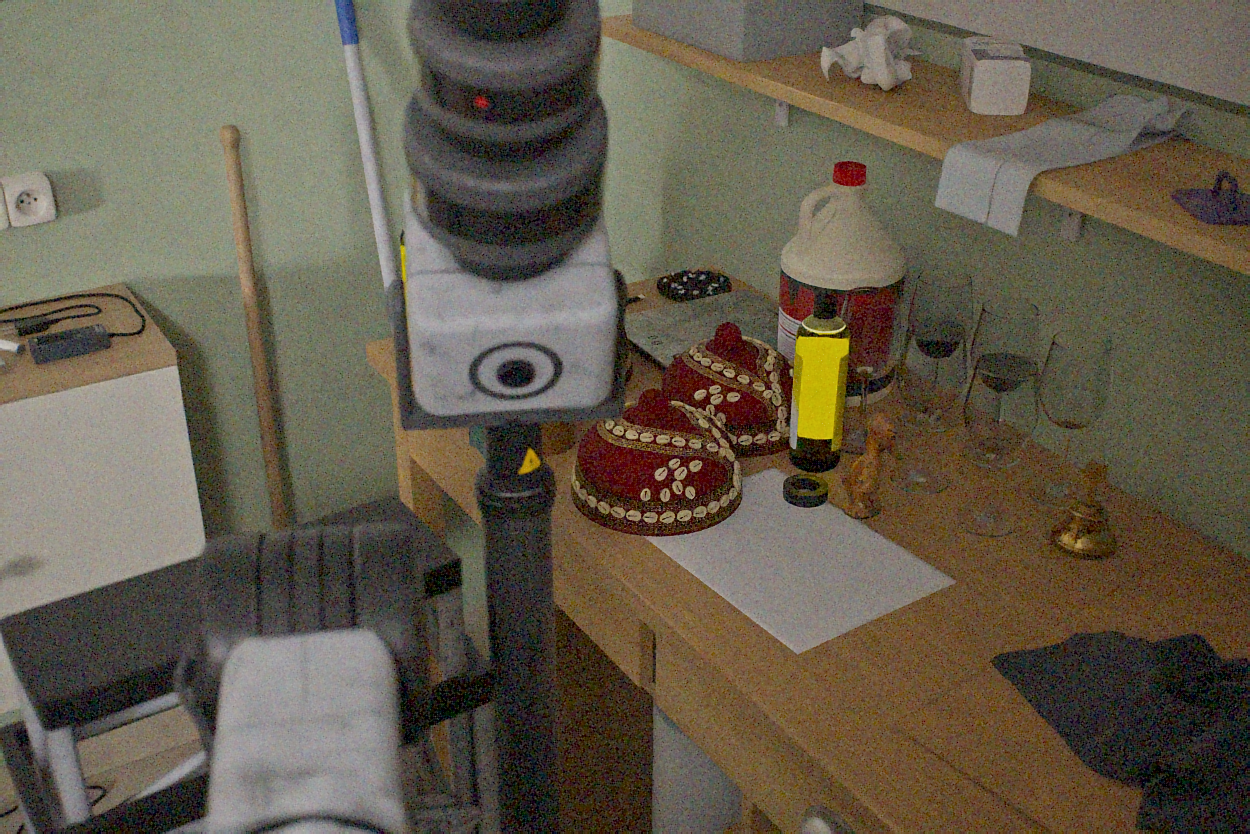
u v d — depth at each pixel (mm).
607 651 1616
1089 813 1167
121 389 1924
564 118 764
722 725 1421
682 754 1824
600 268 883
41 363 1906
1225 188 1312
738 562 1512
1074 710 1277
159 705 1040
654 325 2021
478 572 2777
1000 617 1423
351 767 592
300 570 687
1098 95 1543
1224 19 1384
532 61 724
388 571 690
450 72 731
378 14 2214
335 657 654
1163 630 1395
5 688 2009
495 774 1100
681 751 1823
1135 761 1203
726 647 1379
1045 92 1607
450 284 868
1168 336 1542
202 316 2262
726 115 2160
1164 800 1174
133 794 2453
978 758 1228
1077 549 1517
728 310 2070
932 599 1451
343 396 2459
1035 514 1600
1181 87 1448
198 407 2322
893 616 1425
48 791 993
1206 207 1247
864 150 1904
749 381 1710
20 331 1982
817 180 2007
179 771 941
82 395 1898
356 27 2170
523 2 711
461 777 1089
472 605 2803
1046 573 1494
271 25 2132
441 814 1086
